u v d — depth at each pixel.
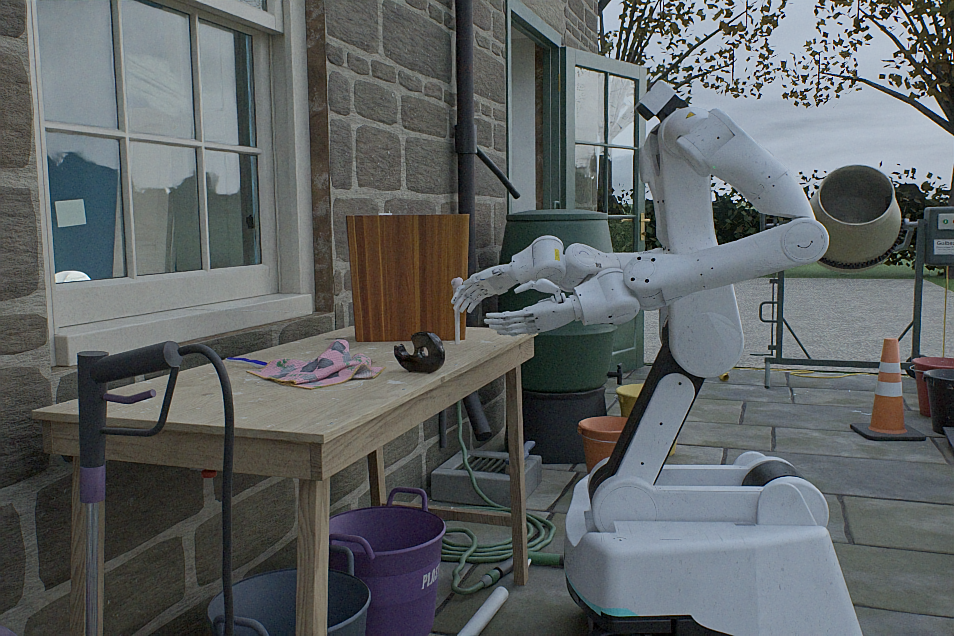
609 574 1.735
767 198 1.605
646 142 2.010
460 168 3.349
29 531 1.485
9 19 1.417
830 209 5.410
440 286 2.140
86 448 1.146
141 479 1.740
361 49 2.618
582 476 3.452
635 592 1.731
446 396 1.726
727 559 1.748
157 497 1.787
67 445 1.409
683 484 2.045
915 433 3.976
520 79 5.088
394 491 2.329
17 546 1.459
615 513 1.894
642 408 1.913
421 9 3.043
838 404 4.698
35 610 1.502
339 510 2.554
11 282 1.433
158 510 1.792
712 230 1.860
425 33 3.075
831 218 4.831
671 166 1.809
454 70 3.376
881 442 3.911
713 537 1.779
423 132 3.091
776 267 1.609
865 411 4.525
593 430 3.239
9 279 1.429
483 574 2.515
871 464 3.573
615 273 1.710
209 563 1.964
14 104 1.429
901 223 5.035
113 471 1.666
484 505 3.105
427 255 2.127
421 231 2.118
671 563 1.737
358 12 2.584
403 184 2.940
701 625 1.741
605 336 3.622
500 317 1.697
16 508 1.458
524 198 5.160
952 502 3.095
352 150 2.571
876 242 4.885
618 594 1.730
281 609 1.902
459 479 3.125
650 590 1.733
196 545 1.919
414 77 3.002
